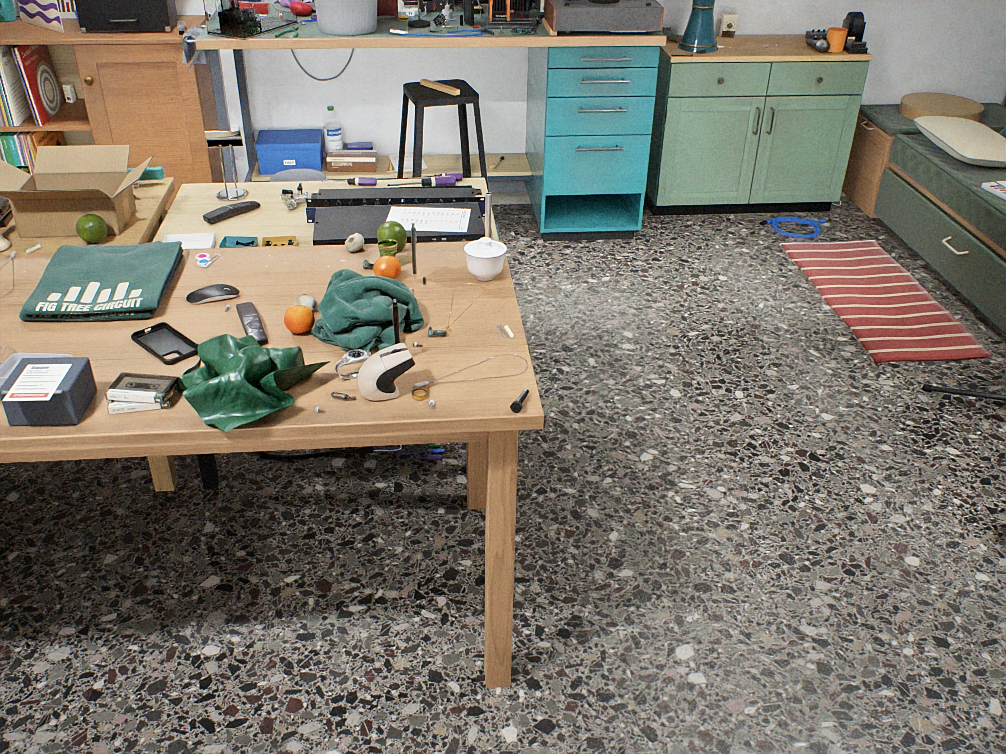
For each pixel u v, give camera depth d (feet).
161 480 8.817
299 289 6.882
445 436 5.823
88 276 6.761
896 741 6.693
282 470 9.185
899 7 14.469
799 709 6.911
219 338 5.681
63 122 12.982
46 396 5.221
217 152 13.801
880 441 9.736
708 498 8.923
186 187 8.880
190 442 5.429
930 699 7.004
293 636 7.423
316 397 5.696
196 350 6.070
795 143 14.077
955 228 12.394
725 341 11.420
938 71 15.072
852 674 7.190
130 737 6.627
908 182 13.774
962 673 7.213
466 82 13.130
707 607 7.749
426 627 7.522
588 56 12.235
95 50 12.299
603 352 11.159
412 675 7.120
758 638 7.477
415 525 8.541
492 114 14.747
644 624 7.583
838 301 12.269
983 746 6.669
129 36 12.352
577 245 13.696
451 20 12.655
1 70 12.419
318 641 7.385
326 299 6.138
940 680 7.154
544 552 8.269
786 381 10.681
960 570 8.157
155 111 12.813
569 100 12.519
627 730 6.737
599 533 8.487
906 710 6.918
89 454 5.640
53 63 13.638
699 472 9.256
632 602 7.783
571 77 12.359
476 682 7.074
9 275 7.002
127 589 7.822
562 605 7.744
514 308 6.685
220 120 12.250
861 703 6.965
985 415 10.165
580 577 8.017
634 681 7.103
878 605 7.796
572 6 11.870
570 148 12.875
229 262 7.242
